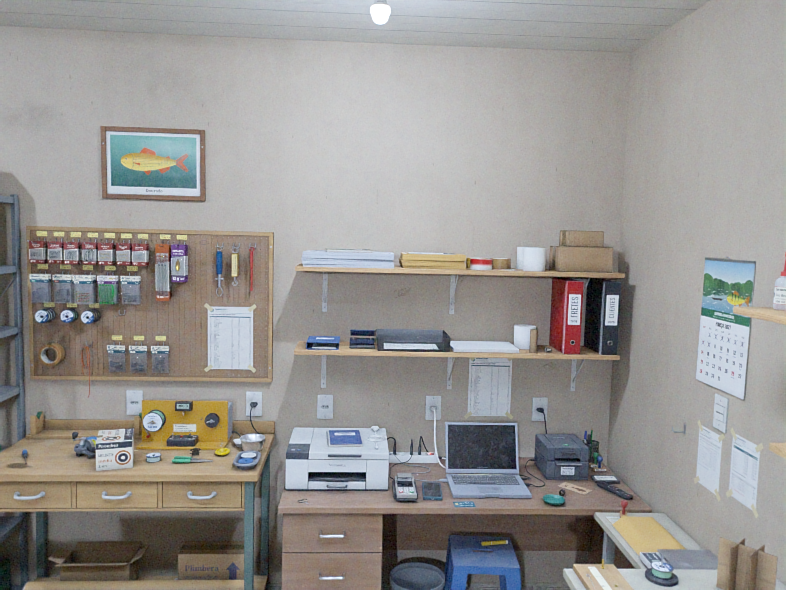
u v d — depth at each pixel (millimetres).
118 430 2824
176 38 3025
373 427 3104
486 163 3148
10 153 3040
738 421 2200
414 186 3143
